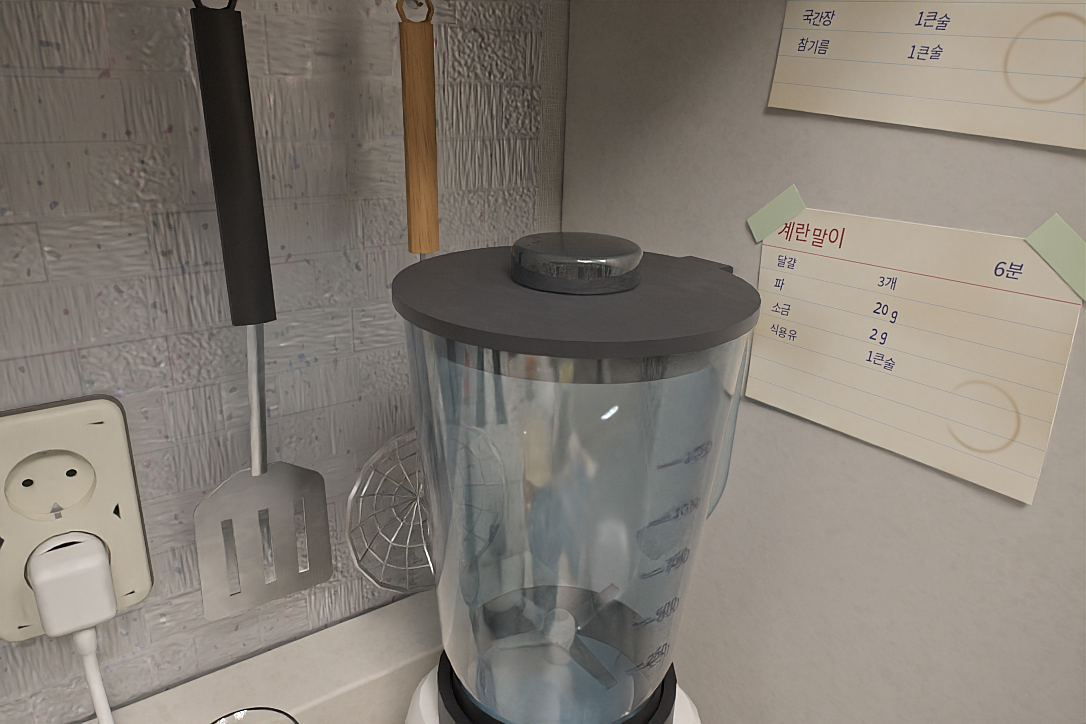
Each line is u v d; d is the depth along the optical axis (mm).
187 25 370
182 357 414
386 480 516
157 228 388
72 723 439
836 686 417
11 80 337
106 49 354
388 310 478
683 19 419
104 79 357
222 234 361
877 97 338
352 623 525
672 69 432
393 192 457
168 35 366
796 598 428
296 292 441
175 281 401
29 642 412
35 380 377
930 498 353
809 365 393
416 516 540
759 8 379
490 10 458
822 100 360
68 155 357
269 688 468
